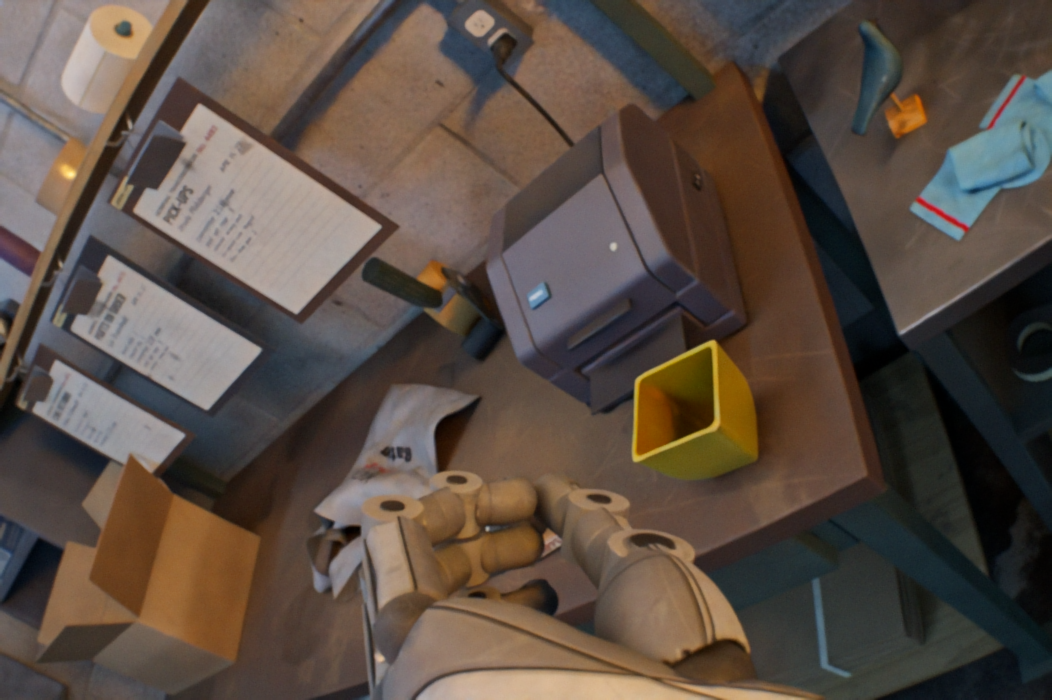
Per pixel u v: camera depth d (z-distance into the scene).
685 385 0.689
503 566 0.242
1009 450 0.796
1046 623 1.066
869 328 1.409
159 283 1.001
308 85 1.031
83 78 0.848
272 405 1.652
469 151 1.182
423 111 1.128
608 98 1.101
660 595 0.152
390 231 0.927
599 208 0.745
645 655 0.142
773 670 1.149
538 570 0.806
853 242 1.144
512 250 0.817
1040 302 0.834
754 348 0.729
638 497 0.750
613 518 0.211
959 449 1.401
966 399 0.731
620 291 0.724
